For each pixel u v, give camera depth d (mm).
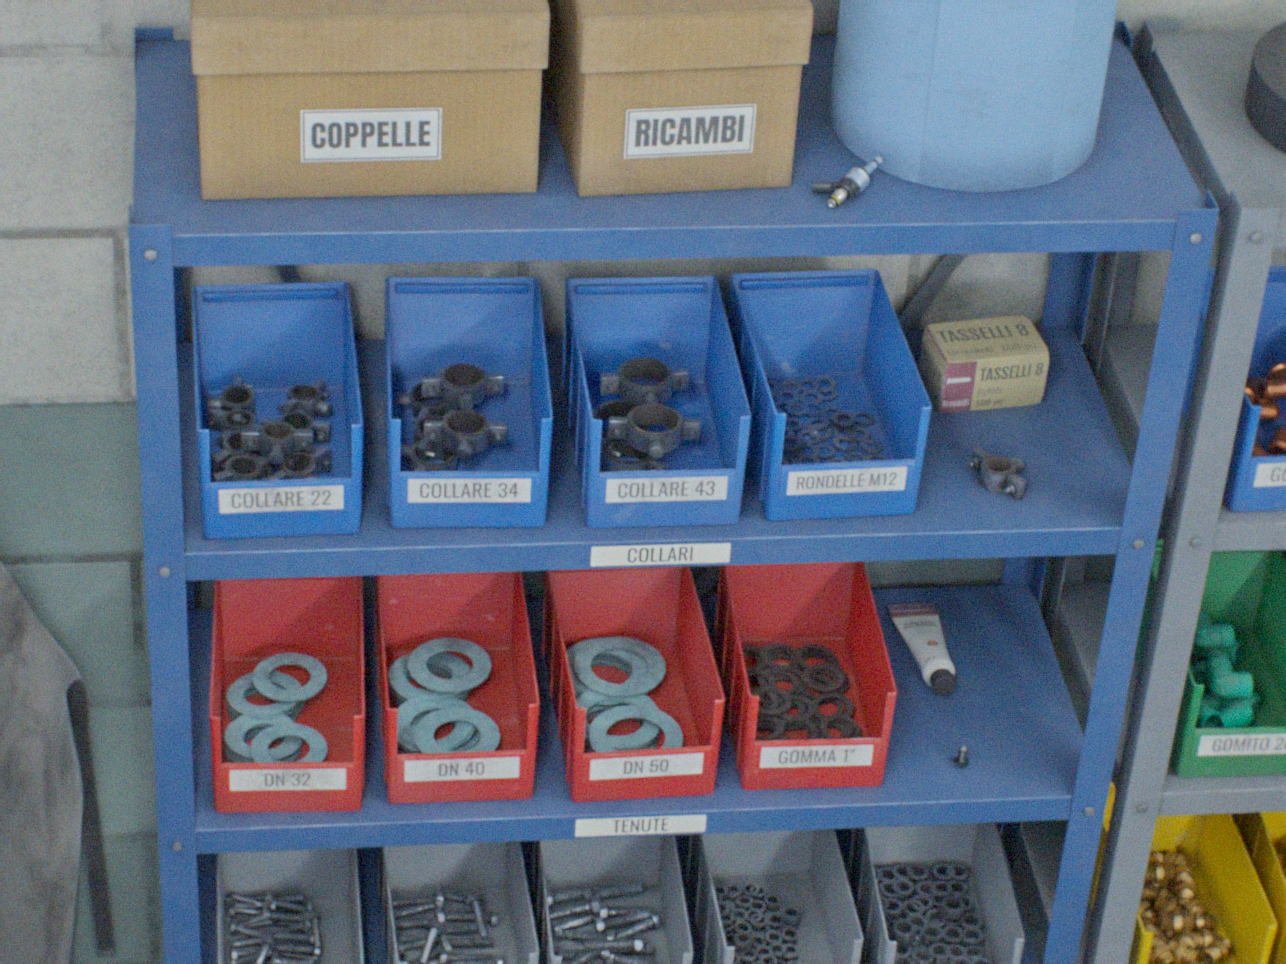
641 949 3350
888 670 3104
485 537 2887
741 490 2900
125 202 3034
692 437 2954
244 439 2911
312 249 2668
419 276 3122
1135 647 3040
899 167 2778
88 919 3585
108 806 3488
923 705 3255
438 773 3065
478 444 2931
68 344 3122
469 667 3229
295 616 3224
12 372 3134
